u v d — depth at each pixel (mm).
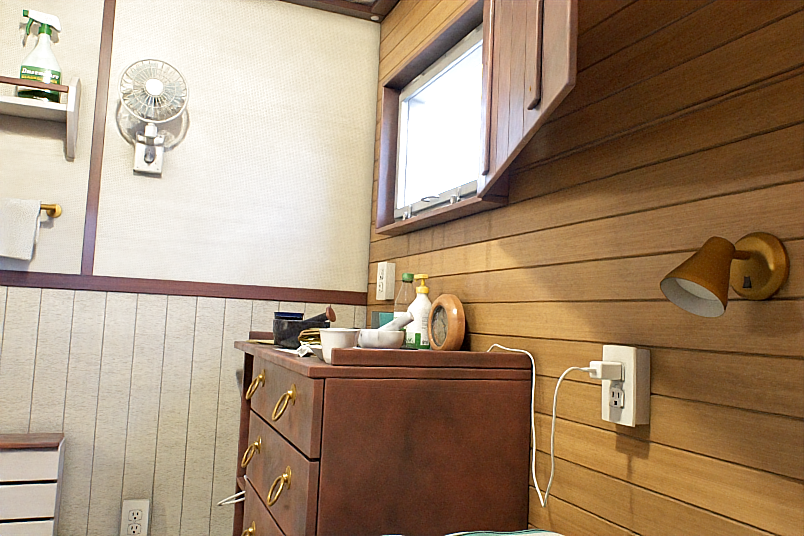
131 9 2022
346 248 2226
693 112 951
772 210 818
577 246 1179
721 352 877
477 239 1533
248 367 1968
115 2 2003
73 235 1924
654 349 987
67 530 1872
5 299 1851
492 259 1461
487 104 1230
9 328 1851
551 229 1260
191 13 2087
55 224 1909
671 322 959
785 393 784
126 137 1994
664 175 994
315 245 2187
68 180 1928
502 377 1255
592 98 1171
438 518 1190
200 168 2067
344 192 2235
